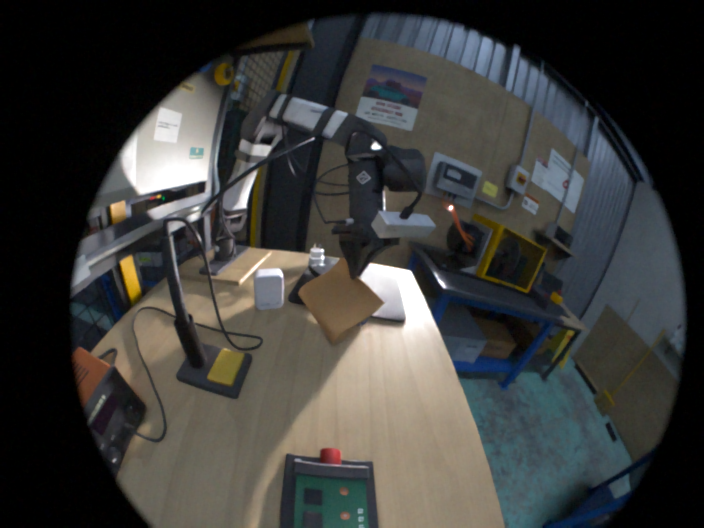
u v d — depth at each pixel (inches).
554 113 32.35
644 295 46.35
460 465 9.18
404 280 26.14
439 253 54.84
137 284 13.02
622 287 61.14
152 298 12.46
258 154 12.50
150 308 11.47
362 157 11.24
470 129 41.04
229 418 8.34
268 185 50.69
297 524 4.47
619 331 62.57
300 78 24.34
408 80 31.58
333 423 10.07
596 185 46.88
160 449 5.10
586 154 38.26
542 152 41.94
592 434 48.98
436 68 28.09
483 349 63.82
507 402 59.97
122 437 3.65
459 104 35.92
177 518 3.14
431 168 49.31
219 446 6.96
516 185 48.37
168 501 3.48
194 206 15.10
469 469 9.00
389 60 26.81
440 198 55.13
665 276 32.39
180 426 6.65
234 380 9.54
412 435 10.43
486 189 52.84
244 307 15.37
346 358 13.98
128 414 4.49
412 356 15.57
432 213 57.93
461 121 39.62
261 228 56.50
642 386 42.05
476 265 46.94
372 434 10.06
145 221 9.15
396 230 9.94
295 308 16.89
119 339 7.83
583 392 71.01
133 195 6.63
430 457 9.46
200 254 20.89
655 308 39.48
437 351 16.66
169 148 7.96
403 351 15.80
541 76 23.04
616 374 60.48
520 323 75.85
